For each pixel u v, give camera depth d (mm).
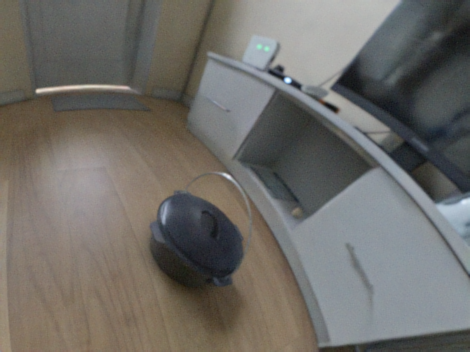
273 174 564
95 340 425
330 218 277
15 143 738
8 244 523
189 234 370
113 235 523
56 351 419
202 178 632
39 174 633
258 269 477
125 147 700
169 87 950
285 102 292
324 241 314
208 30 470
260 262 487
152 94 1018
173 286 465
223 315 431
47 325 440
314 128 312
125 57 867
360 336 215
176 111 940
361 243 200
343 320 271
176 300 452
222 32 414
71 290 469
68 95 1021
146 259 494
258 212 573
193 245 363
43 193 592
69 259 499
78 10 543
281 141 448
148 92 1011
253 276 469
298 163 451
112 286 470
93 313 447
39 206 571
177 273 428
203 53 610
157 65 793
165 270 464
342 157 259
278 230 507
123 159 662
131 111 885
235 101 441
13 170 652
